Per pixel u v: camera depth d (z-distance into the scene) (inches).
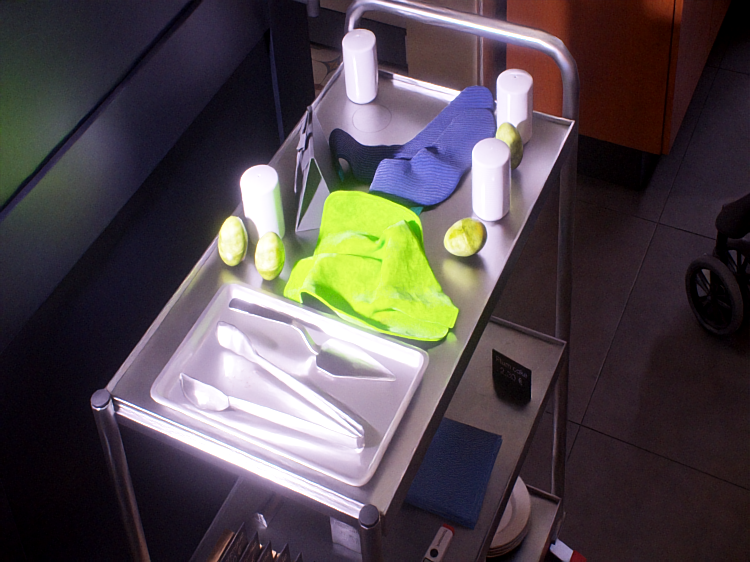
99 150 57.90
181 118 63.89
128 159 60.20
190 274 60.73
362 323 56.40
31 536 59.62
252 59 70.31
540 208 63.40
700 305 104.22
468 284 59.07
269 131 73.86
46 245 55.64
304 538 67.50
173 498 71.68
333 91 71.01
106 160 58.55
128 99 59.26
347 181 65.24
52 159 55.28
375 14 131.83
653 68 109.60
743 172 117.80
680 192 116.59
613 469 95.02
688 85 116.13
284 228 62.38
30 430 57.85
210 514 76.44
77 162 56.54
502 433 71.40
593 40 111.12
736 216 97.87
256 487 70.18
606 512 92.36
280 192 61.35
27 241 54.37
